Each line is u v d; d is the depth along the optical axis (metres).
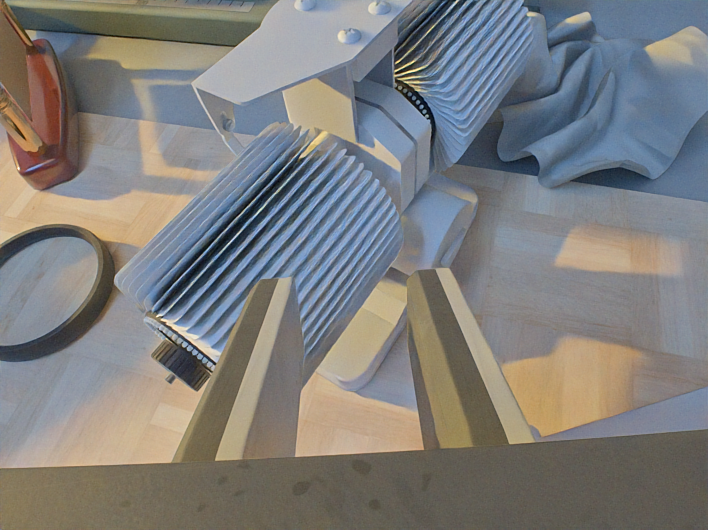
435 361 0.070
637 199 0.278
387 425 0.220
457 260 0.265
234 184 0.147
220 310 0.127
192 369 0.144
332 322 0.151
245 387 0.065
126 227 0.296
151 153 0.331
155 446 0.222
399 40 0.191
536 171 0.299
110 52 0.409
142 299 0.133
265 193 0.163
